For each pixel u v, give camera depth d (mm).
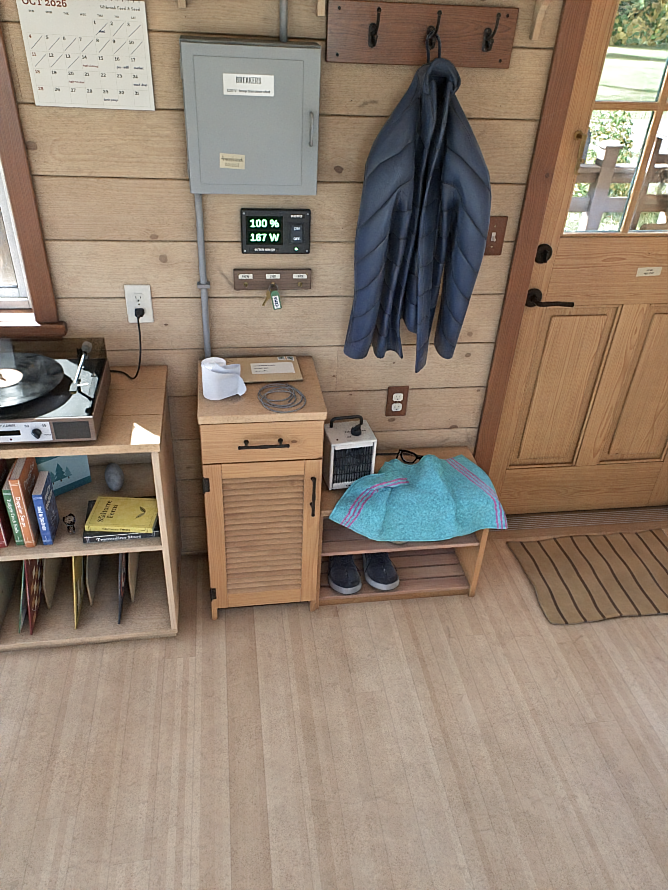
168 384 2205
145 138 1809
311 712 2083
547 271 2305
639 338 2524
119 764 1923
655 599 2530
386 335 2079
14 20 1638
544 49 1841
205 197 1910
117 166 1835
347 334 2103
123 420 1885
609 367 2556
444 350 2128
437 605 2465
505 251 2130
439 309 2137
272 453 1994
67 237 1914
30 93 1719
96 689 2115
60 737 1982
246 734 2013
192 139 1725
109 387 2029
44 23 1641
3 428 1718
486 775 1948
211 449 1955
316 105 1726
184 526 2530
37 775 1889
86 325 2058
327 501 2207
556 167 2120
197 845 1758
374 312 1990
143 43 1689
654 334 2513
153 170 1853
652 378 2620
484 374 2364
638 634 2404
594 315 2435
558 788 1929
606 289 2376
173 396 2234
